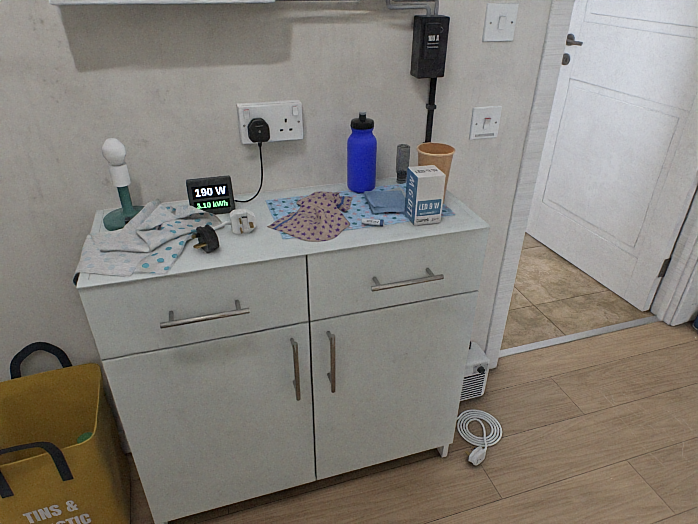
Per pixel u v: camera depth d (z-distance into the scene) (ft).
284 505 4.690
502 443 5.323
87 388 4.501
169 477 4.001
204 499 4.259
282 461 4.326
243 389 3.780
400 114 4.254
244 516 4.593
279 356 3.729
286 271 3.377
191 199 3.744
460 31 4.057
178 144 3.817
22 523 3.857
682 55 6.093
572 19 7.509
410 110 4.264
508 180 4.955
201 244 3.258
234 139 3.928
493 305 5.761
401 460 5.126
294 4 3.584
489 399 5.851
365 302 3.726
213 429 3.889
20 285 3.979
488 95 4.422
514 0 4.068
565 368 6.311
